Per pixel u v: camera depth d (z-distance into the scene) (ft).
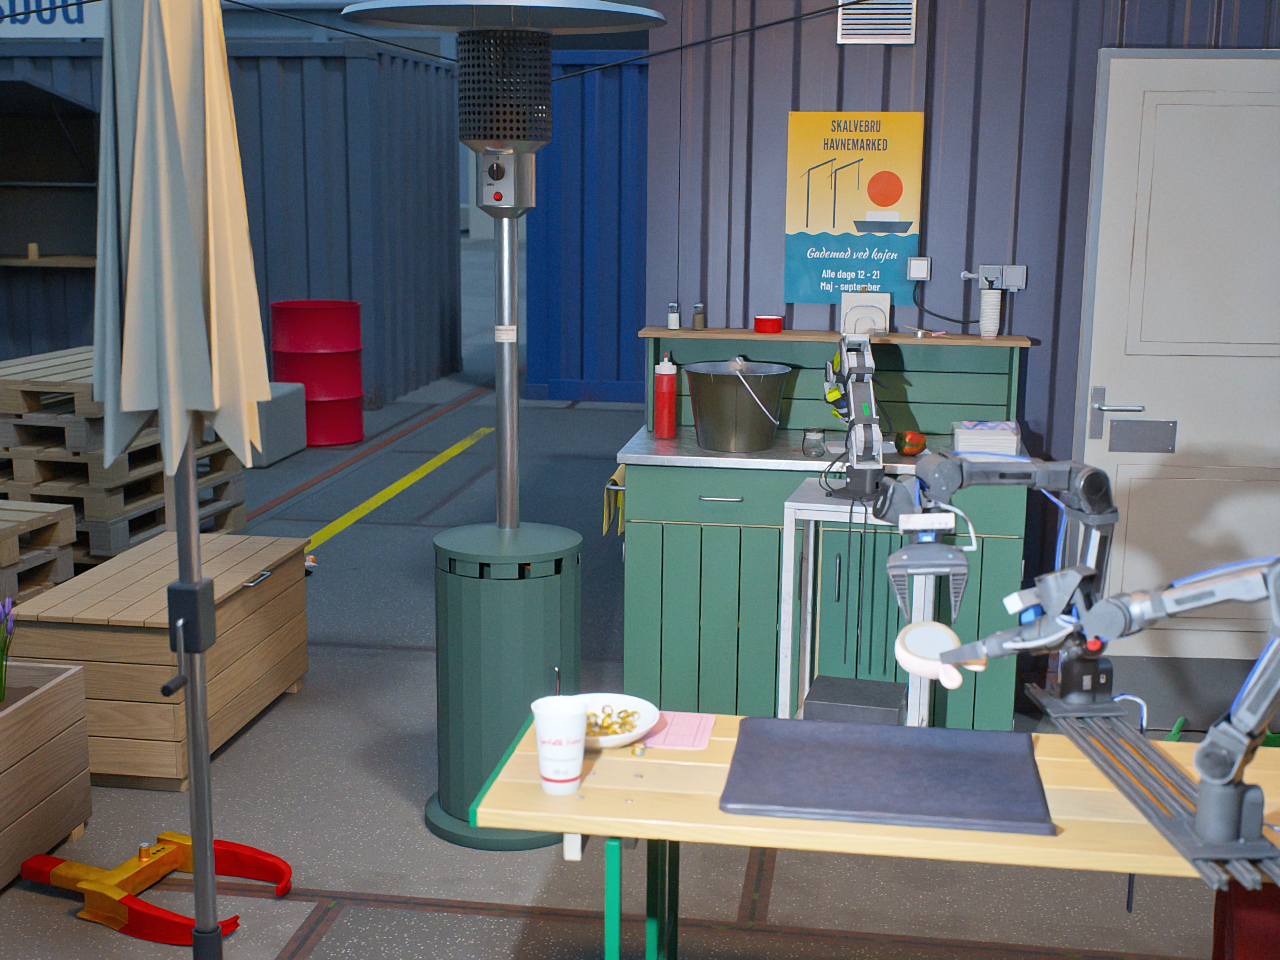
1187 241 15.551
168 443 8.284
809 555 14.848
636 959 11.665
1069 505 9.330
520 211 13.025
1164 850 7.580
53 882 12.515
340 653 18.933
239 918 12.235
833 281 16.525
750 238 16.577
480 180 12.964
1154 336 15.750
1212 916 12.441
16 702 13.299
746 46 16.264
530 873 13.072
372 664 18.526
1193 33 15.613
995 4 15.831
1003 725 15.235
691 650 15.551
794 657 15.411
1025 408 16.498
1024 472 8.993
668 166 16.544
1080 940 12.028
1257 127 15.302
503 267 13.157
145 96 8.052
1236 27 15.490
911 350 16.409
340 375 32.771
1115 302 15.726
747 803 7.946
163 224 8.136
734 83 16.352
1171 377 15.837
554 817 7.929
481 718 13.396
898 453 15.383
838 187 16.333
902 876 13.090
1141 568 16.215
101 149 8.295
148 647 14.345
